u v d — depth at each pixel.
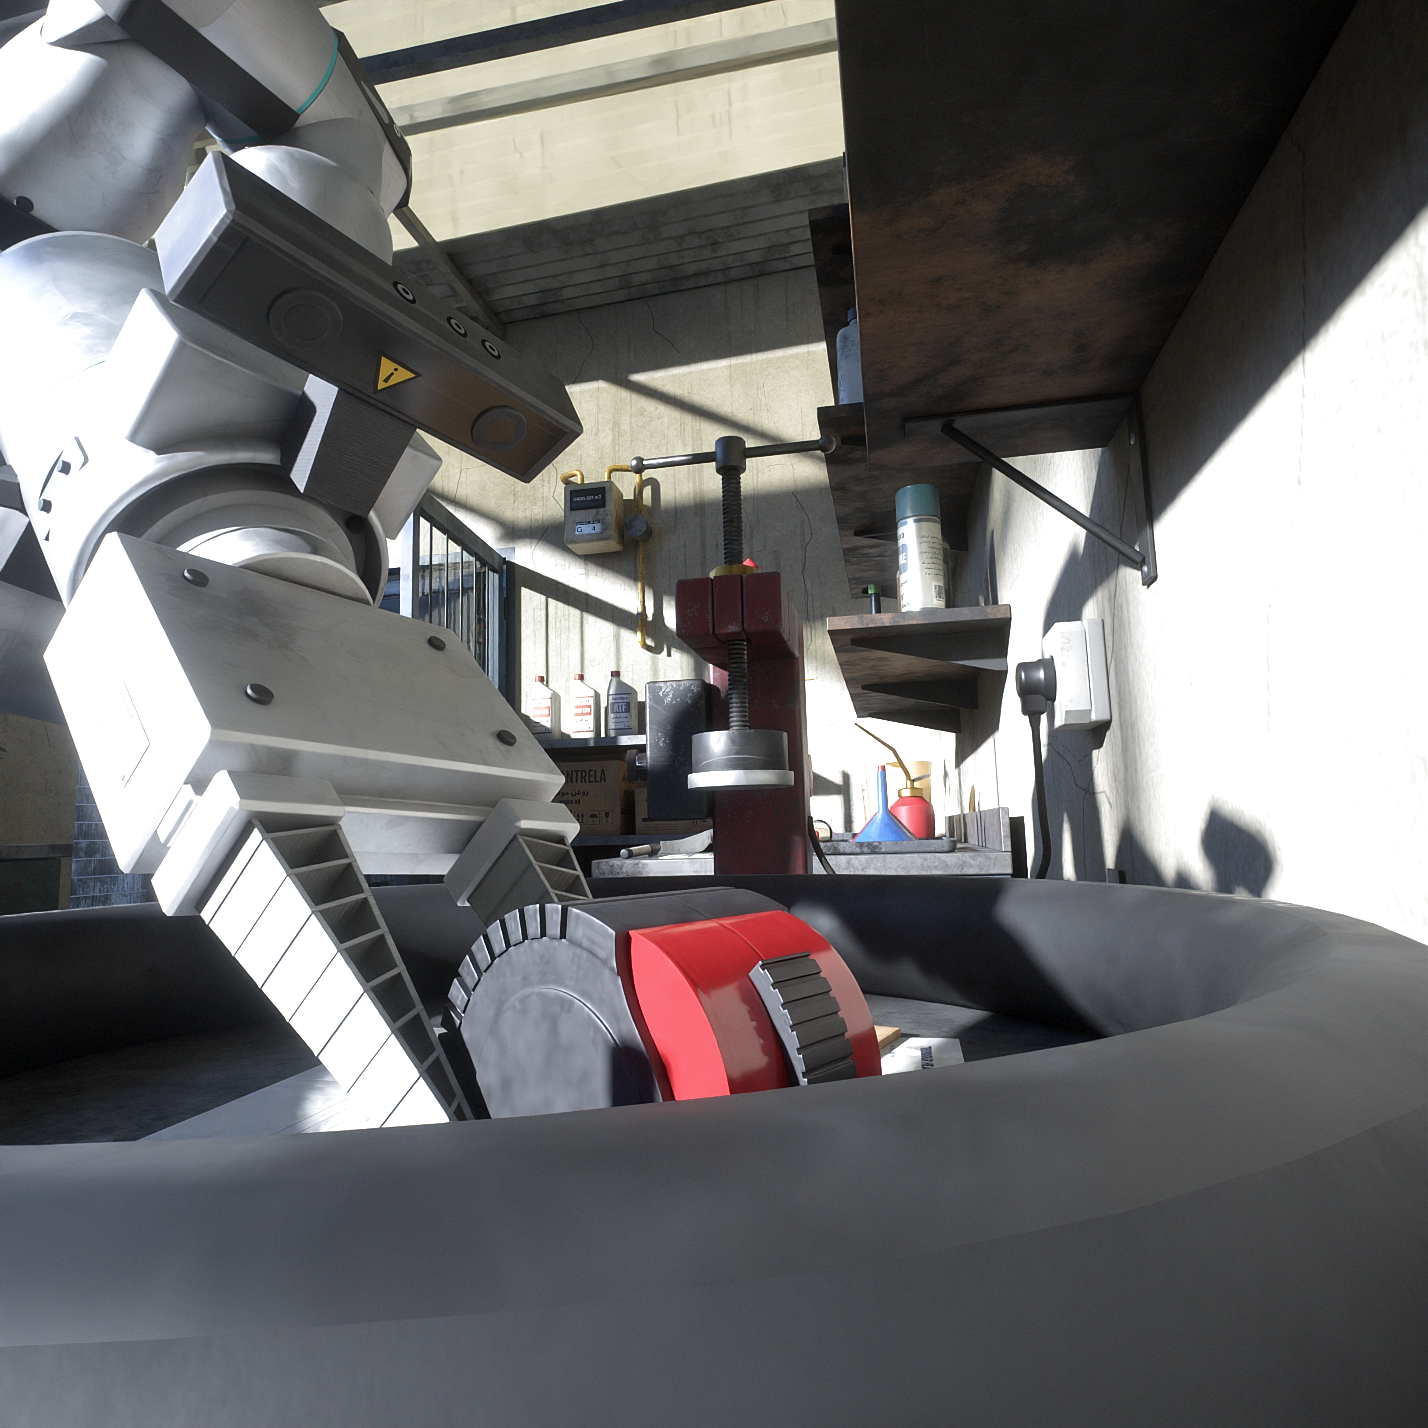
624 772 3.180
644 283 3.505
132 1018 0.388
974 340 0.521
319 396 0.262
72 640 0.228
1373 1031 0.117
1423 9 0.277
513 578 3.597
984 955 0.400
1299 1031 0.111
